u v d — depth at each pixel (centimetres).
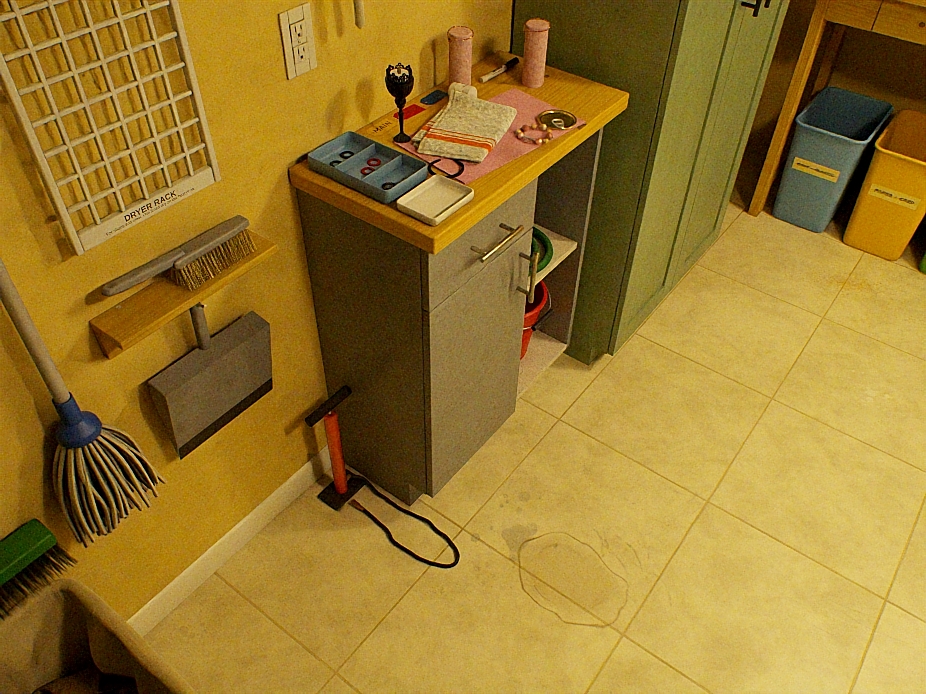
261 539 191.3
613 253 206.5
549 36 181.5
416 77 166.0
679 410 225.3
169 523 164.2
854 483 208.2
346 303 162.7
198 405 146.5
